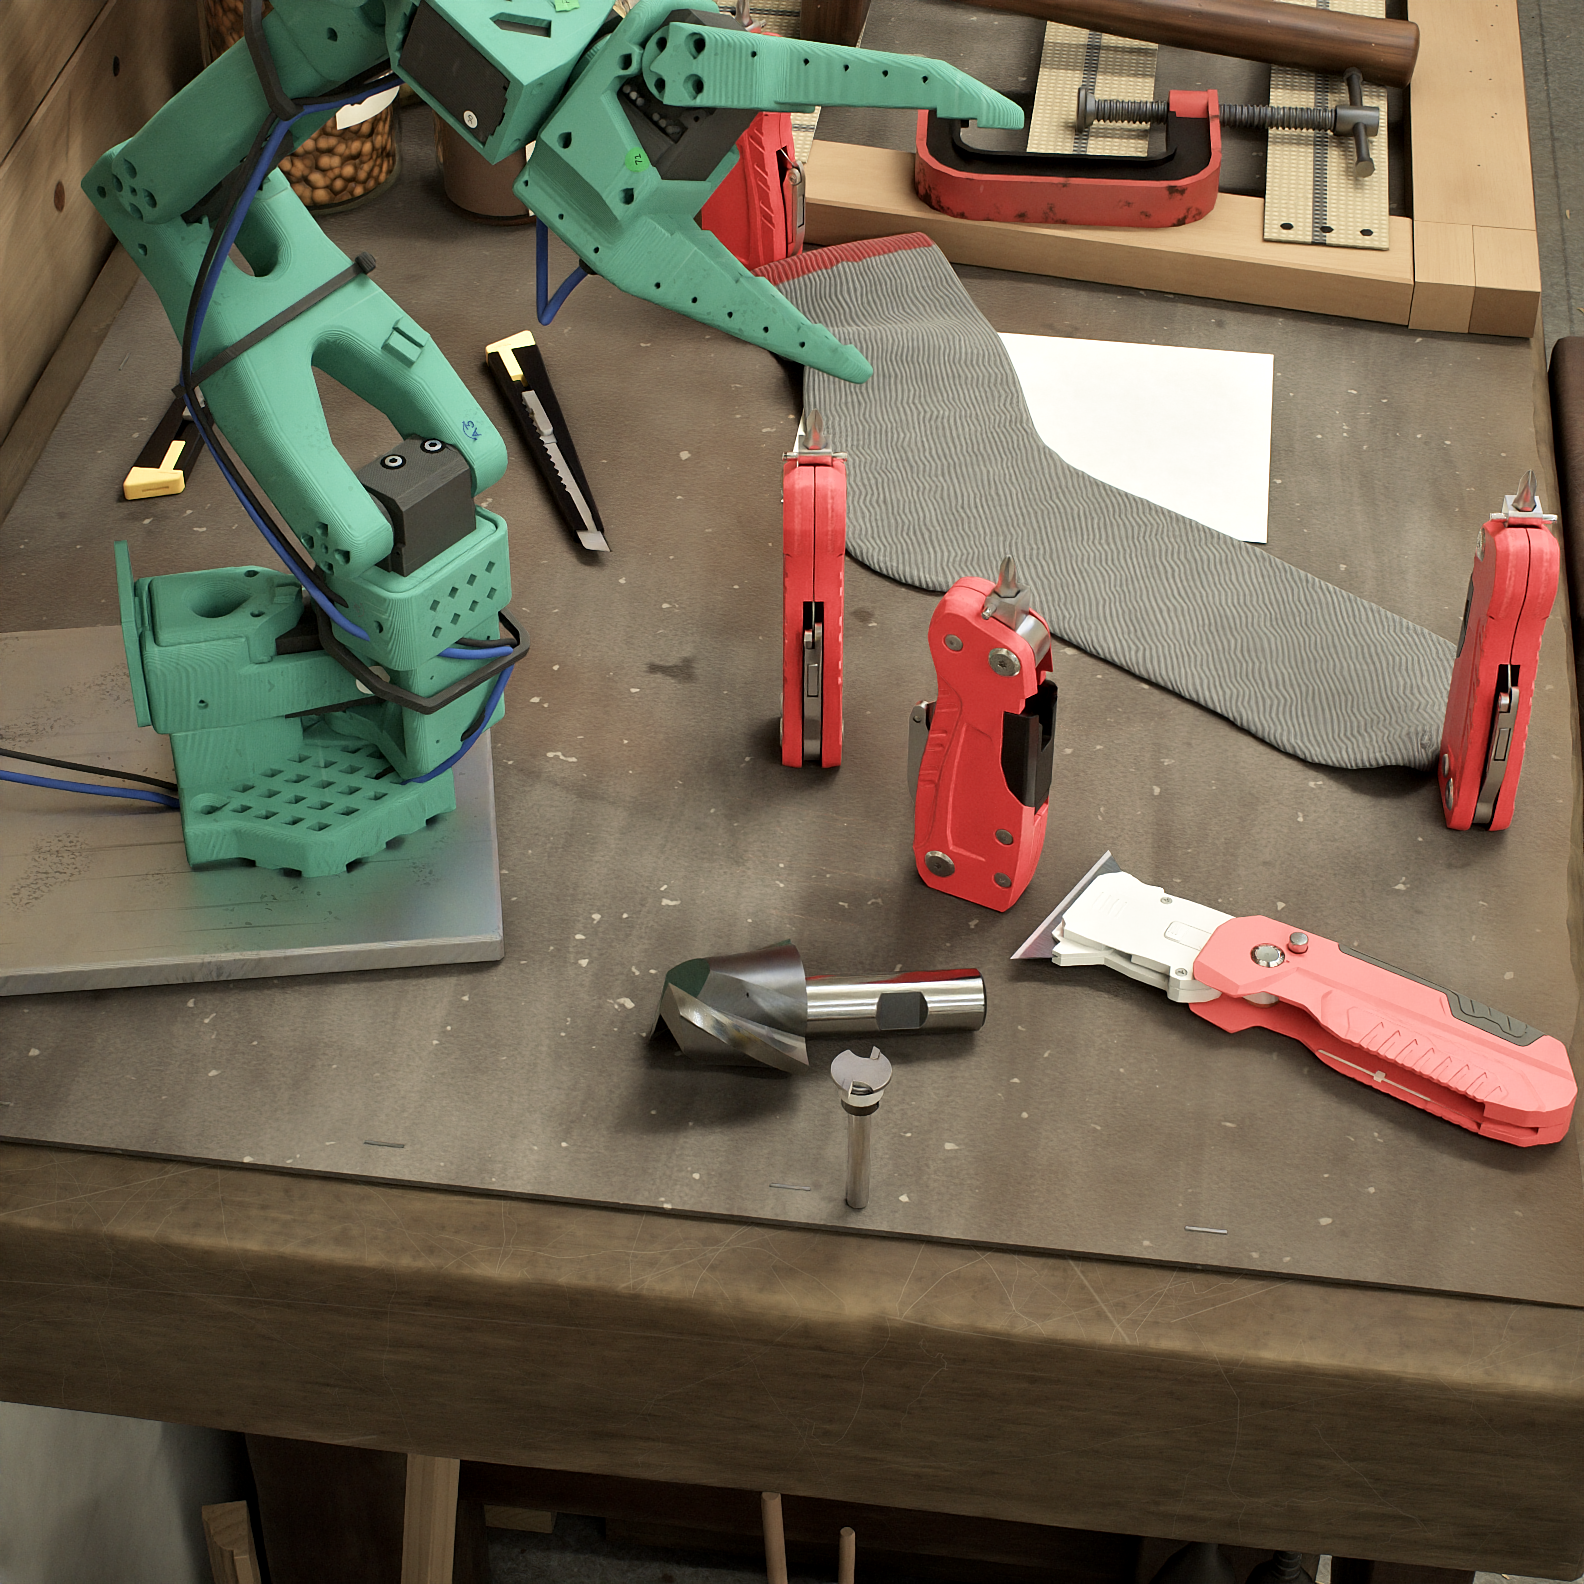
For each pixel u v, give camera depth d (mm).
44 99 1250
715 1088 951
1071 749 1072
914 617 1126
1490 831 1043
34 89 1234
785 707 1039
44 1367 956
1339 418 1223
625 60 784
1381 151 1331
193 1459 1729
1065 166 1295
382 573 953
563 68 785
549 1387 929
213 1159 929
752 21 1212
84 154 1297
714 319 798
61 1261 921
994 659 945
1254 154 1376
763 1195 919
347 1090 950
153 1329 936
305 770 1018
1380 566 1151
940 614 947
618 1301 899
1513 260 1269
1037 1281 899
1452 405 1231
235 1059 959
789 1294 896
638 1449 943
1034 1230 910
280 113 842
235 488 945
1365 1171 928
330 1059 959
